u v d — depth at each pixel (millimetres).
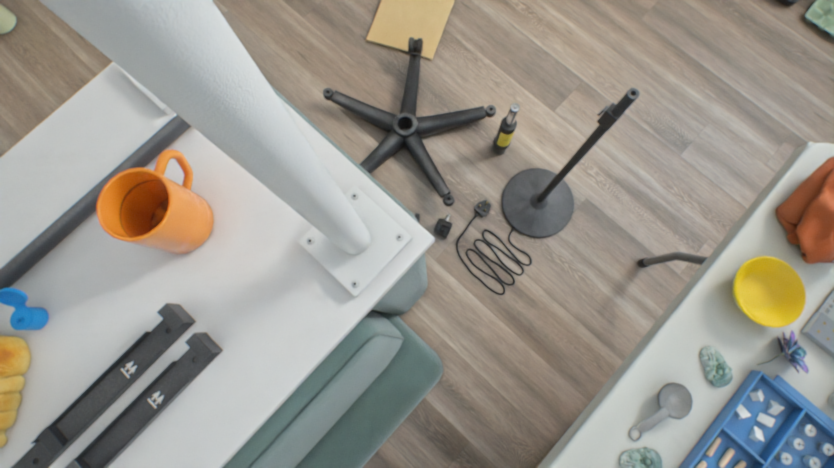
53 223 542
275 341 535
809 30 1597
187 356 531
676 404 642
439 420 1341
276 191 282
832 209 643
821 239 651
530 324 1396
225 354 533
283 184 268
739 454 630
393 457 1322
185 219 500
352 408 1172
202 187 576
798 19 1607
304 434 835
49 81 1591
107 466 504
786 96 1546
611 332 1388
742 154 1504
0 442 504
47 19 1643
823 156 724
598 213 1467
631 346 1379
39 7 1654
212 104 173
